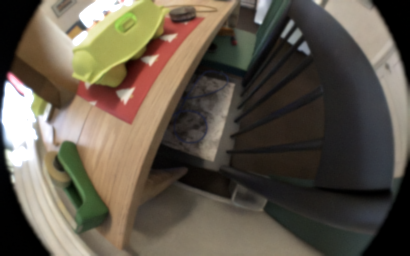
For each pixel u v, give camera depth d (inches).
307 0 3.33
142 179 5.22
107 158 5.02
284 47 49.44
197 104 18.61
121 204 4.25
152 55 7.21
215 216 17.00
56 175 2.47
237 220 16.94
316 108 37.62
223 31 23.21
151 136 5.40
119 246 3.20
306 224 9.79
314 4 2.90
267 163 32.15
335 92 2.81
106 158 5.02
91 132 5.50
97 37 3.40
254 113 37.25
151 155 5.67
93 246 2.26
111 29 3.87
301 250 6.05
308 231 8.45
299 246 7.14
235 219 17.26
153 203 14.30
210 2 10.85
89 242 2.31
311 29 4.07
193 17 8.68
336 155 2.13
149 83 6.39
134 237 6.01
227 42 23.78
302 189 2.84
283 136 34.56
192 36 7.79
